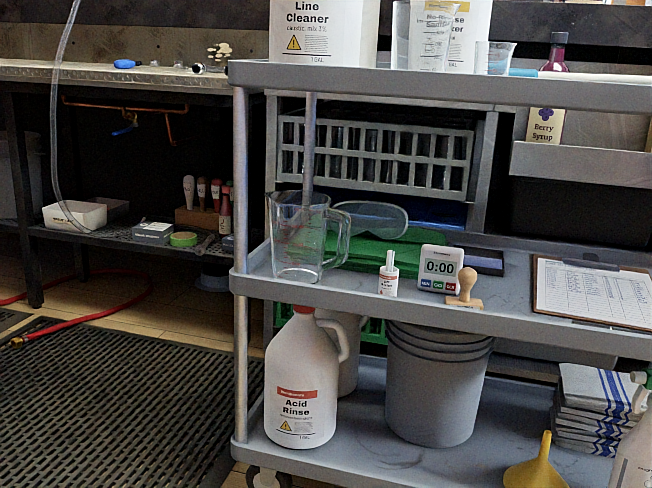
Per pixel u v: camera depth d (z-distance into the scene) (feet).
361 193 6.339
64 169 8.837
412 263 3.643
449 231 4.348
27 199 6.219
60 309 6.636
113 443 4.433
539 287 3.562
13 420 4.667
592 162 4.049
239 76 2.976
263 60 3.404
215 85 4.910
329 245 3.893
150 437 4.523
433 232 4.248
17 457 4.260
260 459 3.694
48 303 6.769
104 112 8.350
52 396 4.990
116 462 4.235
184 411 4.868
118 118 8.316
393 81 2.773
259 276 3.335
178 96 5.322
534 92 2.617
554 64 4.011
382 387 4.598
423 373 3.732
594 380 3.980
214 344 6.036
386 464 3.744
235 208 3.248
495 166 7.082
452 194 4.790
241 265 3.350
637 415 3.741
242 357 3.545
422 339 3.645
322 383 3.706
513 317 2.962
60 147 8.738
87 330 6.144
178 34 6.165
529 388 4.545
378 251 3.773
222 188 6.024
